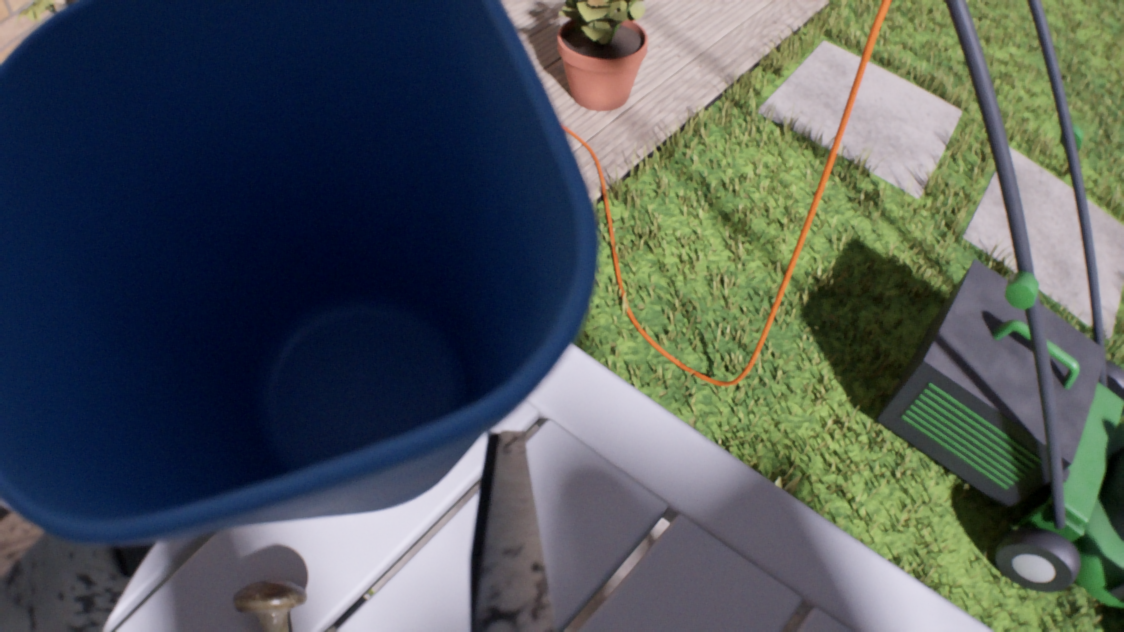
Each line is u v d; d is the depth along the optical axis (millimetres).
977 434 972
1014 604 969
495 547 82
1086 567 902
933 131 1638
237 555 341
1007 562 963
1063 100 817
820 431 1172
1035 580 940
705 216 1449
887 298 1332
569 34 1565
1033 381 943
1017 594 979
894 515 1079
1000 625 950
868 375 1236
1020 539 918
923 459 1136
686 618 330
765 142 1579
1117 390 1053
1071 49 1956
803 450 1152
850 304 1327
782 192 1494
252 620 320
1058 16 2127
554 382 407
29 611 61
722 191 1491
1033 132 1678
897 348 1269
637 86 1686
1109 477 931
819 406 1200
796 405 1202
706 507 364
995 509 1074
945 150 1603
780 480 1071
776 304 961
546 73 1712
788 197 1486
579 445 386
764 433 1171
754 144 1580
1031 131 1656
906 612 325
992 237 1435
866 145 1591
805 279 1360
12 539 64
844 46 1842
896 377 1233
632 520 361
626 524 360
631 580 342
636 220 1431
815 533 354
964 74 1811
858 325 1299
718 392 1217
